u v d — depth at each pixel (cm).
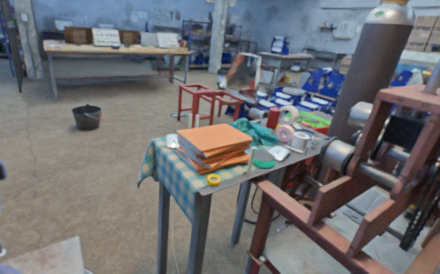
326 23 805.5
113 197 176.2
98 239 141.8
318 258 83.2
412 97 48.7
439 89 61.1
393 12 120.7
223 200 183.5
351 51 765.0
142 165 90.8
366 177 68.9
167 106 379.4
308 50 820.0
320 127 173.8
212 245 144.7
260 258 80.0
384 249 89.2
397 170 235.4
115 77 462.8
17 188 176.3
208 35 691.9
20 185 179.6
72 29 396.0
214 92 294.4
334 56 750.6
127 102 380.8
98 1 717.8
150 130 290.2
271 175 90.5
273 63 489.4
